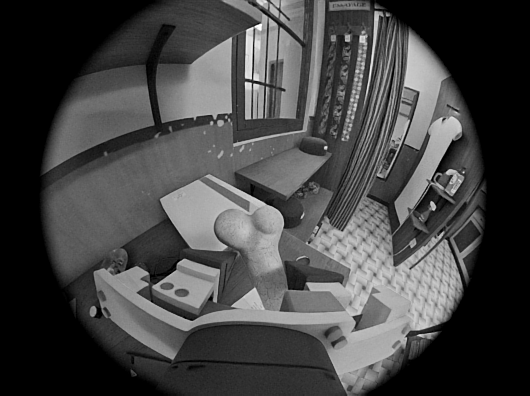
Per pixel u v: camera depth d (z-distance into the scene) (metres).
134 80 0.131
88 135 0.106
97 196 0.156
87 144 0.110
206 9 0.050
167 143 0.258
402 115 1.019
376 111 0.574
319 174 1.126
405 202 1.039
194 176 0.364
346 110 0.723
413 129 0.999
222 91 0.301
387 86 0.439
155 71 0.127
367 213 1.600
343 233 1.326
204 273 0.054
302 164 0.583
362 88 0.569
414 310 0.482
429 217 0.648
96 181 0.147
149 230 0.287
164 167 0.277
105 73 0.079
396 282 0.761
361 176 0.864
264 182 0.435
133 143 0.192
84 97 0.070
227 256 0.082
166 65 0.160
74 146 0.088
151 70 0.143
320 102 0.810
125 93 0.131
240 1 0.051
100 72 0.070
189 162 0.331
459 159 0.355
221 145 0.394
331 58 0.538
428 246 0.983
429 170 0.695
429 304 0.446
